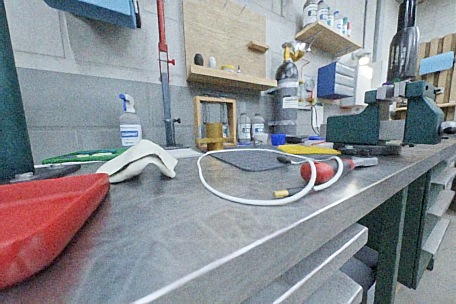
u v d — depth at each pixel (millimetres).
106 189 152
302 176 181
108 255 81
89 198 115
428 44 1868
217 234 95
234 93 830
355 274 736
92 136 552
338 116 425
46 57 480
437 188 704
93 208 120
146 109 629
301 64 1081
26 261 66
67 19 494
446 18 1763
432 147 433
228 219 111
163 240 91
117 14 448
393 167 237
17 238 64
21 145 210
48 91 488
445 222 805
